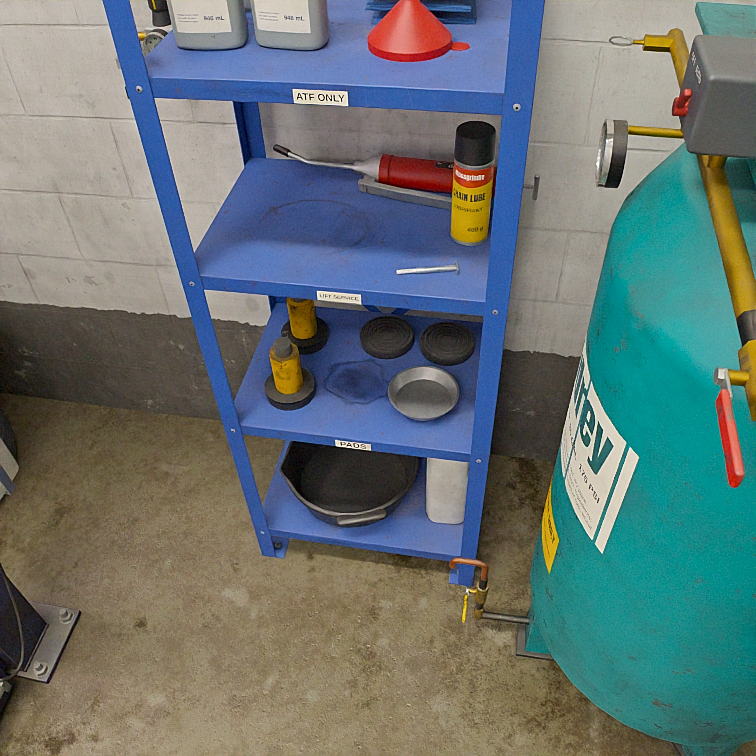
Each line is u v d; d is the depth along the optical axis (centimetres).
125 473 213.4
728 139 66.5
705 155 75.2
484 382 130.0
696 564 92.5
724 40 67.8
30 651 173.0
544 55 128.6
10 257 190.3
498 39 103.1
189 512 203.5
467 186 118.5
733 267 62.4
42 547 196.8
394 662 172.5
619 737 158.8
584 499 109.2
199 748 160.0
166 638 178.1
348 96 95.5
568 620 128.6
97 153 161.2
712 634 100.1
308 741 160.6
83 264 187.4
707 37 68.3
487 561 190.2
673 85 128.2
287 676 170.9
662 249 81.7
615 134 88.8
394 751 158.6
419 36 97.6
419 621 179.5
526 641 169.9
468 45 101.3
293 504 187.7
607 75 129.1
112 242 180.1
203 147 155.4
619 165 89.3
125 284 190.1
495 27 106.2
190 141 154.9
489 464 211.7
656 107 131.7
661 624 105.4
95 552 195.4
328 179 143.5
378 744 159.7
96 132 157.2
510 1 113.5
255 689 169.0
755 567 86.6
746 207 76.1
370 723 162.9
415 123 142.8
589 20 122.8
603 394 96.2
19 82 151.2
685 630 102.5
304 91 96.0
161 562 192.8
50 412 230.9
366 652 174.4
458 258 124.8
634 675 119.2
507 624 178.1
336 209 136.2
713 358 74.9
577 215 151.3
